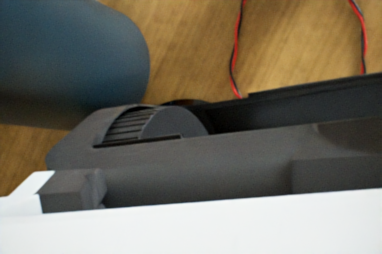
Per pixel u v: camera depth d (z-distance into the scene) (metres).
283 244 0.068
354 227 0.069
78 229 0.079
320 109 0.196
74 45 0.283
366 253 0.064
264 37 0.334
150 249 0.071
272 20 0.333
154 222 0.078
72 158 0.157
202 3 0.349
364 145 0.115
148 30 0.360
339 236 0.068
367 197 0.077
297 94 0.194
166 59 0.355
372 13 0.314
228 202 0.083
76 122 0.324
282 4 0.332
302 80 0.325
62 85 0.284
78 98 0.301
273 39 0.332
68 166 0.152
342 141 0.120
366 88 0.186
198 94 0.346
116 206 0.138
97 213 0.084
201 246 0.070
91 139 0.165
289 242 0.068
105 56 0.308
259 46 0.335
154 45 0.358
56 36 0.269
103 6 0.332
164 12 0.357
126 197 0.137
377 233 0.067
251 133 0.137
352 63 0.316
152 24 0.359
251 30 0.337
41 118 0.297
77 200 0.122
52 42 0.267
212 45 0.345
